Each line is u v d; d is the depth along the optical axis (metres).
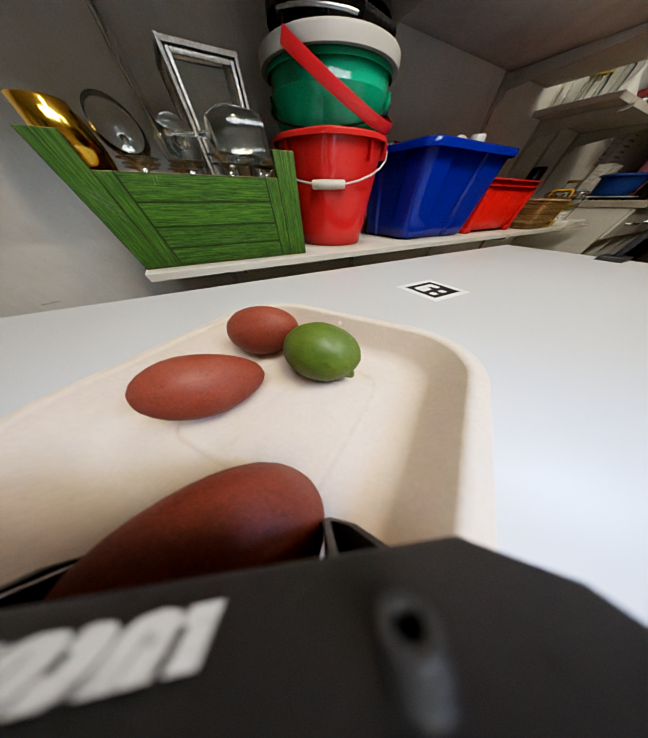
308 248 0.542
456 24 0.439
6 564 0.063
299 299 0.297
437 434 0.104
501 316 0.254
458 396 0.114
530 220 0.864
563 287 0.338
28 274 0.489
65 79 0.331
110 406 0.125
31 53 0.305
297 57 0.292
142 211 0.310
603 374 0.169
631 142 1.170
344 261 0.905
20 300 0.519
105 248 0.514
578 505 0.097
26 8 0.282
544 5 0.396
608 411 0.140
